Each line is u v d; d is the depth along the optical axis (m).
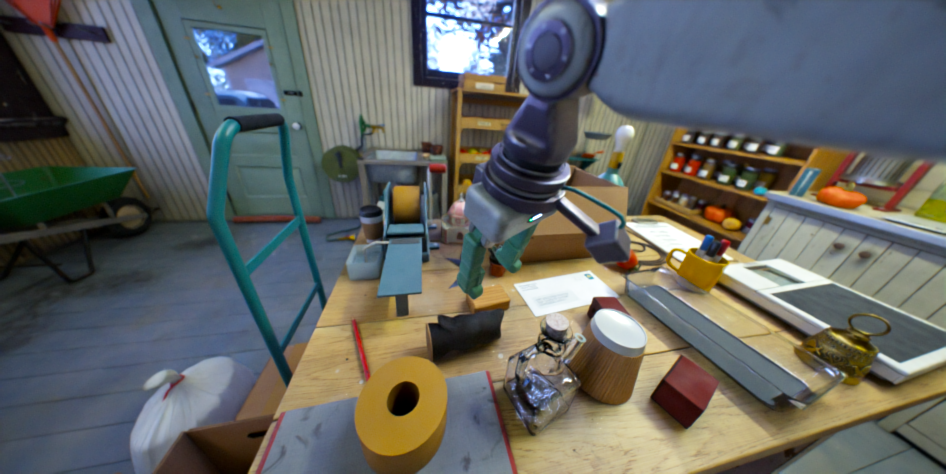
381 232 0.718
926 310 1.029
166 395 0.761
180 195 2.244
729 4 0.083
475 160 2.190
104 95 1.846
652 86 0.106
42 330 1.247
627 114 0.119
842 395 0.407
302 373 0.373
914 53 0.066
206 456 0.639
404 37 2.069
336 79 2.099
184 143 2.077
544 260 0.701
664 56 0.099
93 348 1.186
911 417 1.066
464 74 1.929
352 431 0.311
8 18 1.579
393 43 2.071
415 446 0.256
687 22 0.091
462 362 0.409
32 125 1.705
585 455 0.309
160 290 1.546
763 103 0.087
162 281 1.616
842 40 0.072
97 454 0.855
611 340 0.341
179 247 1.961
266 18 1.847
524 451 0.308
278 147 2.241
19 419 0.924
